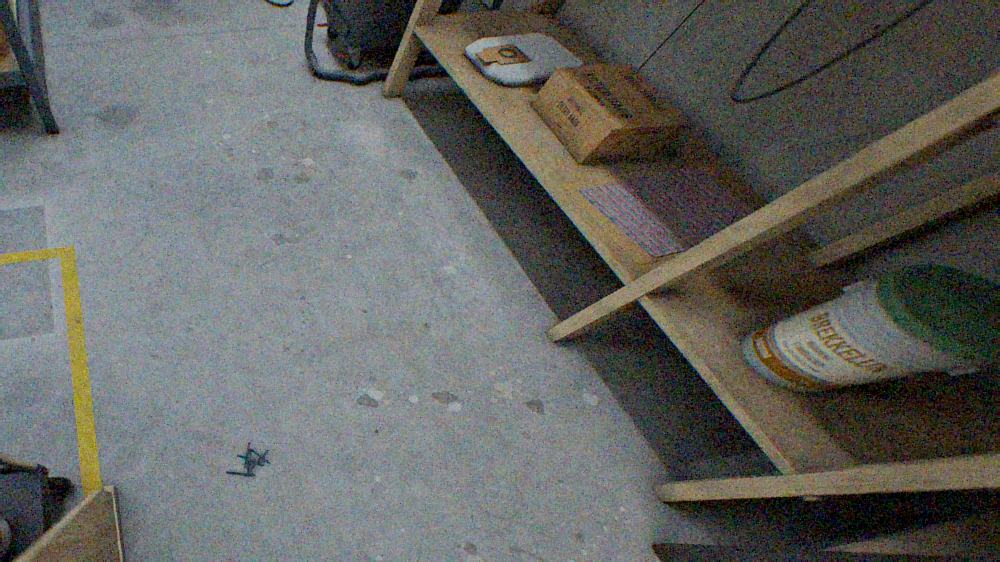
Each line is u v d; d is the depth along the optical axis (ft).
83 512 1.979
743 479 2.347
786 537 2.709
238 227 3.853
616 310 2.838
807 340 2.169
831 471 2.017
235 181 4.125
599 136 2.992
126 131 4.444
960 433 2.249
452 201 4.039
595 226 2.893
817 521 2.756
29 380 3.137
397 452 2.927
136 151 4.304
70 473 2.834
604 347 3.330
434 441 2.966
